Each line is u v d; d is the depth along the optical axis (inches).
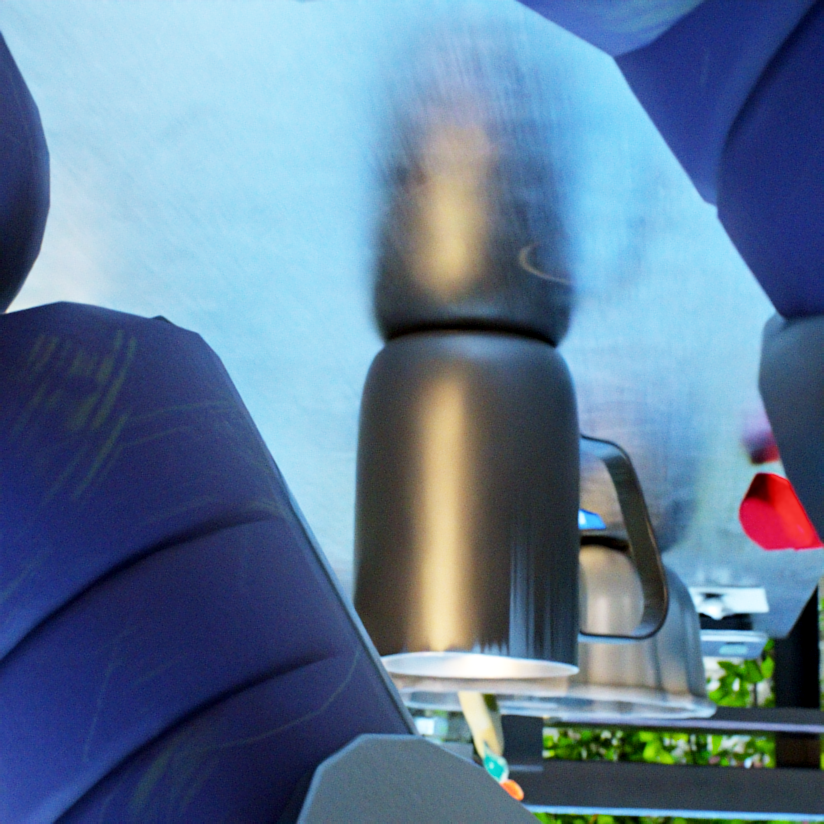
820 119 2.18
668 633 47.90
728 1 2.25
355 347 29.10
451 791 3.13
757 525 38.02
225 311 27.23
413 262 24.48
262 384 31.88
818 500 2.19
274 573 3.17
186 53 17.90
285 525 3.31
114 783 2.94
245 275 25.34
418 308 26.72
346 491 42.39
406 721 3.27
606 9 2.31
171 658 2.99
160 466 3.15
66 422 3.14
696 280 24.86
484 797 3.18
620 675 46.37
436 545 26.67
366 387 28.21
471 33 17.21
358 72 18.22
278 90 18.74
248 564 3.13
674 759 255.61
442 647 26.41
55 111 19.52
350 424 34.97
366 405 28.04
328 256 24.34
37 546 3.06
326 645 3.17
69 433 3.13
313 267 24.86
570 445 27.77
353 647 3.25
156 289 26.19
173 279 25.66
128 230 23.52
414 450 27.06
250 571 3.12
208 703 2.99
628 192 21.45
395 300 26.34
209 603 3.05
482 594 26.50
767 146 2.26
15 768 3.02
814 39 2.17
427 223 22.83
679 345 28.31
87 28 17.39
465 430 26.89
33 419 3.14
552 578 27.05
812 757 111.02
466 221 22.70
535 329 27.66
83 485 3.10
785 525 37.47
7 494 3.10
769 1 2.21
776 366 2.31
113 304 27.06
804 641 113.01
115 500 3.09
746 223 2.36
